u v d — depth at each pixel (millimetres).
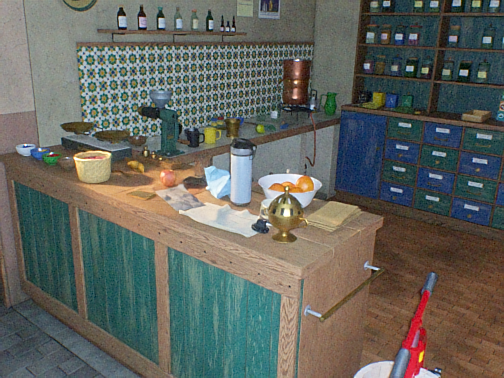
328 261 1529
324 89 4879
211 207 1847
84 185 2061
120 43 3085
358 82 4491
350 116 4319
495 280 3215
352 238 1636
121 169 2304
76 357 2352
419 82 4262
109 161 2108
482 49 3718
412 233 3930
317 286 1541
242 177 1819
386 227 4036
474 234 3932
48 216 2364
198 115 3785
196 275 1751
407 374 1222
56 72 2820
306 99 4256
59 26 2774
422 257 3514
